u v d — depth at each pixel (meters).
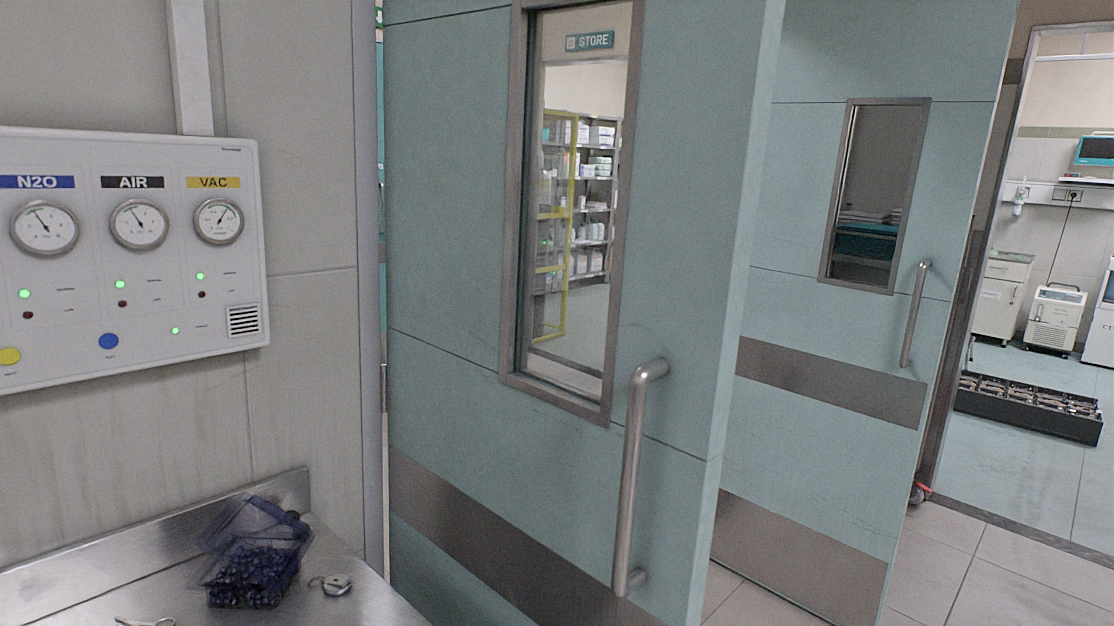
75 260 0.761
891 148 2.805
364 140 1.071
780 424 2.104
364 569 0.987
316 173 1.024
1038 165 5.596
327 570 0.979
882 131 2.820
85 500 0.876
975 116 1.607
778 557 2.181
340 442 1.168
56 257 0.747
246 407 1.020
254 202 0.904
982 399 3.933
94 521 0.890
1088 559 2.532
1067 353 5.526
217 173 0.859
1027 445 3.584
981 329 5.661
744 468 2.224
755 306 2.105
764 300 2.079
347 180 1.068
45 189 0.726
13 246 0.716
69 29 0.757
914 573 2.381
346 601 0.916
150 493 0.938
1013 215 5.650
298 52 0.963
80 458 0.861
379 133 3.685
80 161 0.745
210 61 0.876
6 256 0.713
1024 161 5.661
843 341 1.920
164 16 0.825
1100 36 5.198
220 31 0.878
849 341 1.908
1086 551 2.586
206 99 0.856
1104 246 5.367
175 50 0.819
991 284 5.559
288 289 1.031
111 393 0.872
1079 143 5.285
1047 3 2.371
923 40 1.661
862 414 1.912
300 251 1.032
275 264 1.006
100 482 0.885
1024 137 5.636
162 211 0.806
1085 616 2.201
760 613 2.120
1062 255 5.571
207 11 0.861
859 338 1.886
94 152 0.753
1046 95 5.492
